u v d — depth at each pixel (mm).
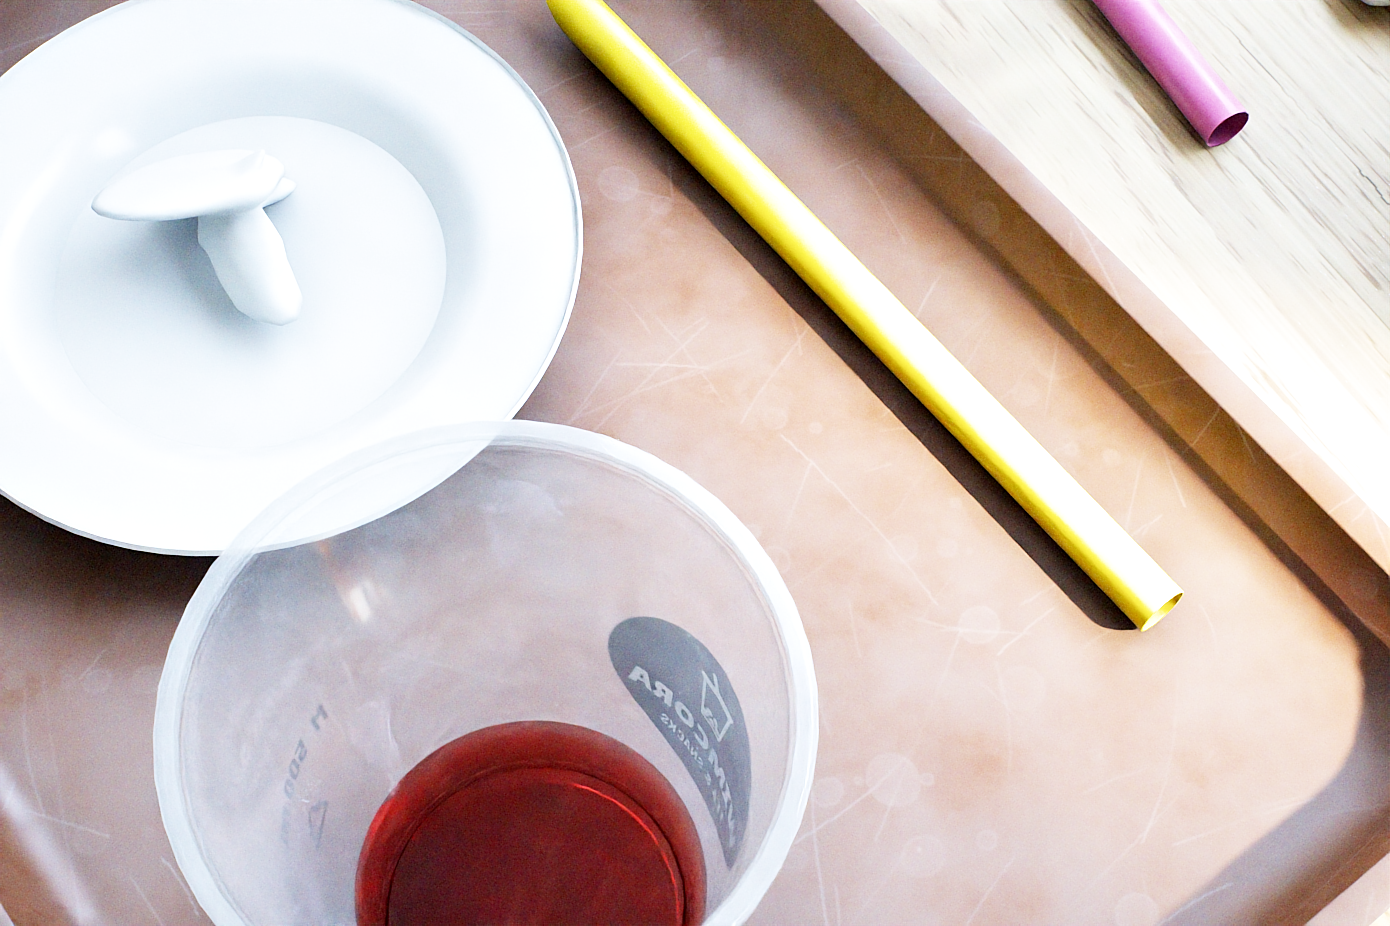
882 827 416
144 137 480
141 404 452
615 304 470
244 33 483
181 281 466
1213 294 475
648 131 491
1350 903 389
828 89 491
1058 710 427
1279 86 501
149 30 482
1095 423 456
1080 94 500
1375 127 496
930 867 412
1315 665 431
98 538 422
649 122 492
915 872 411
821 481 450
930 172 477
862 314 456
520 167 465
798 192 484
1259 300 474
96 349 458
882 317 454
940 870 412
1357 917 388
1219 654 432
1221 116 484
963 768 421
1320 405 462
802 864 412
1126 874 411
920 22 510
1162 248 480
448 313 457
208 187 446
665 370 462
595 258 475
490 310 450
